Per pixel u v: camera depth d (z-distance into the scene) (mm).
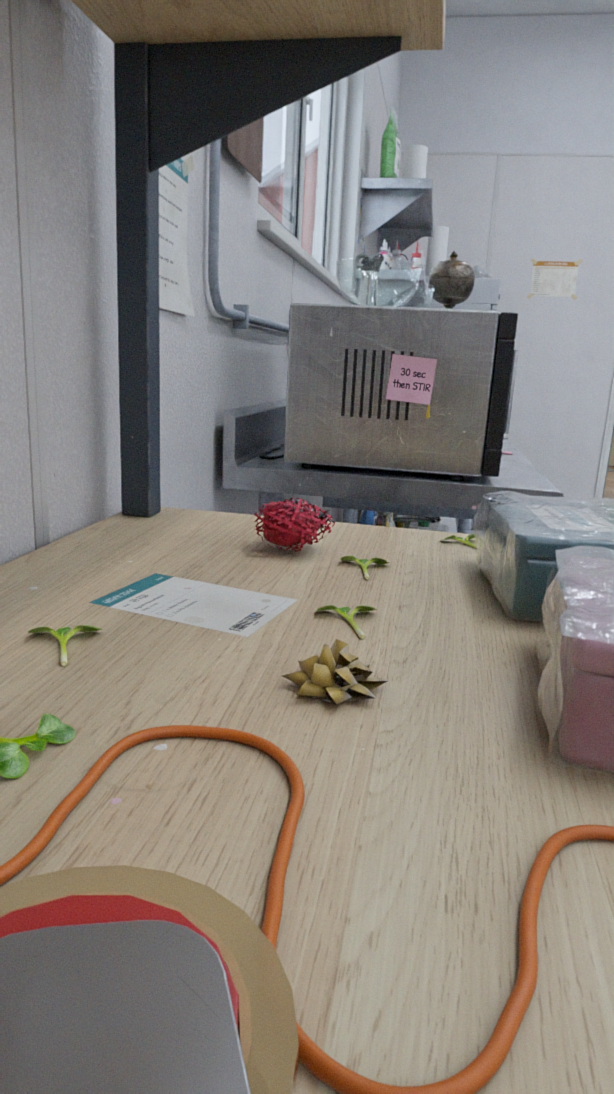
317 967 219
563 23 4001
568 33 4009
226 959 163
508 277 4407
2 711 364
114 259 811
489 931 236
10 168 603
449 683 424
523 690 420
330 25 636
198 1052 135
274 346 1641
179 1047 136
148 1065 132
